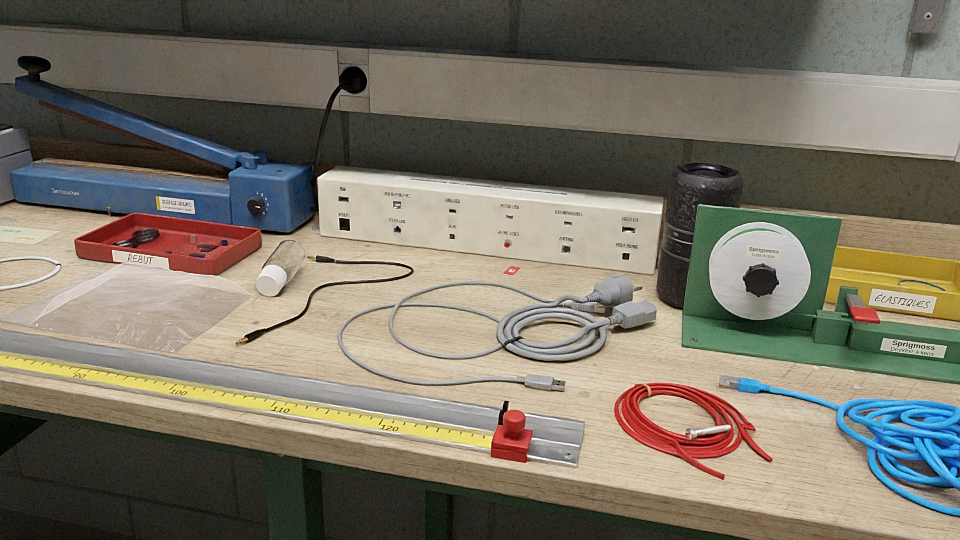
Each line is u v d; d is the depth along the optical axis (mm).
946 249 1046
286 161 1141
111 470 1604
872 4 981
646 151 1114
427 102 1104
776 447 668
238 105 1235
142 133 1123
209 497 1567
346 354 788
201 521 1595
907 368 794
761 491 613
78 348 774
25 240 1051
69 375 731
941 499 611
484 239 1045
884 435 652
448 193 1033
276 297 913
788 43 1019
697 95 1015
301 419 680
